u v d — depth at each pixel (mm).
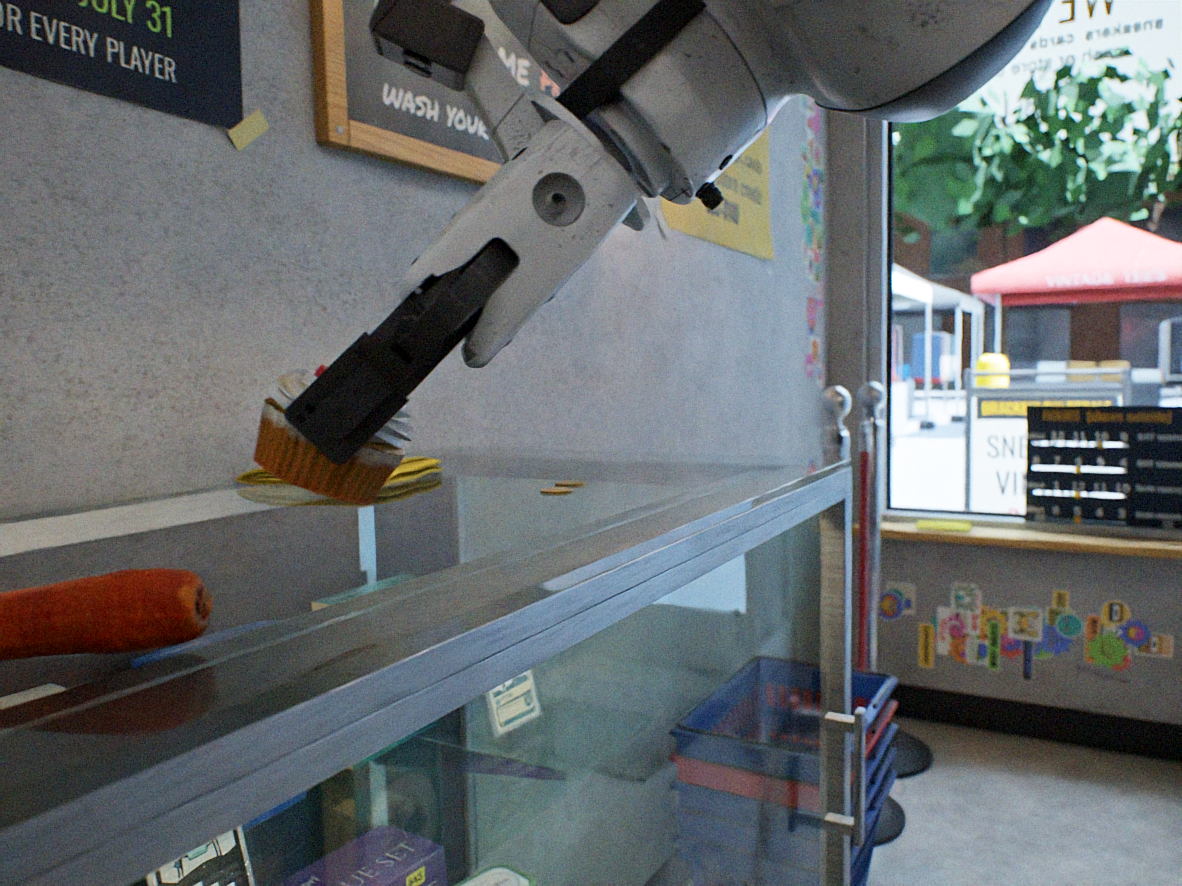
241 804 256
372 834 930
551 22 355
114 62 726
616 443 1500
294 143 893
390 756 969
